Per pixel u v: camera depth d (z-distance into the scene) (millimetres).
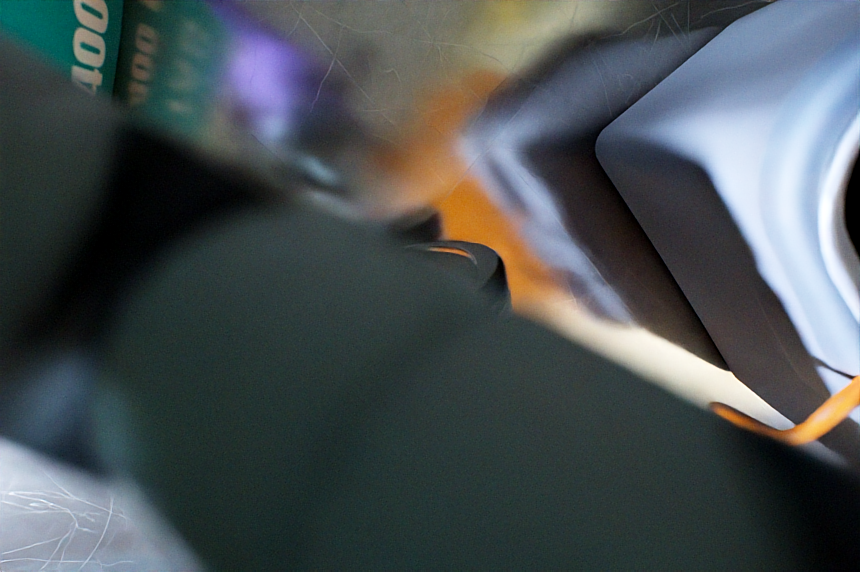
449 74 202
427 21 195
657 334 258
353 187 209
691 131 149
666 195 182
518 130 214
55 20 145
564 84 211
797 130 99
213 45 185
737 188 132
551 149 219
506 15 199
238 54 187
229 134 195
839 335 116
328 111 199
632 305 250
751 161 123
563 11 202
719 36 206
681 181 160
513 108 211
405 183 213
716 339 252
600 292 245
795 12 169
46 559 238
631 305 250
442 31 197
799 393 204
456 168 214
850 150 86
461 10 196
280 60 190
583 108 216
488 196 221
